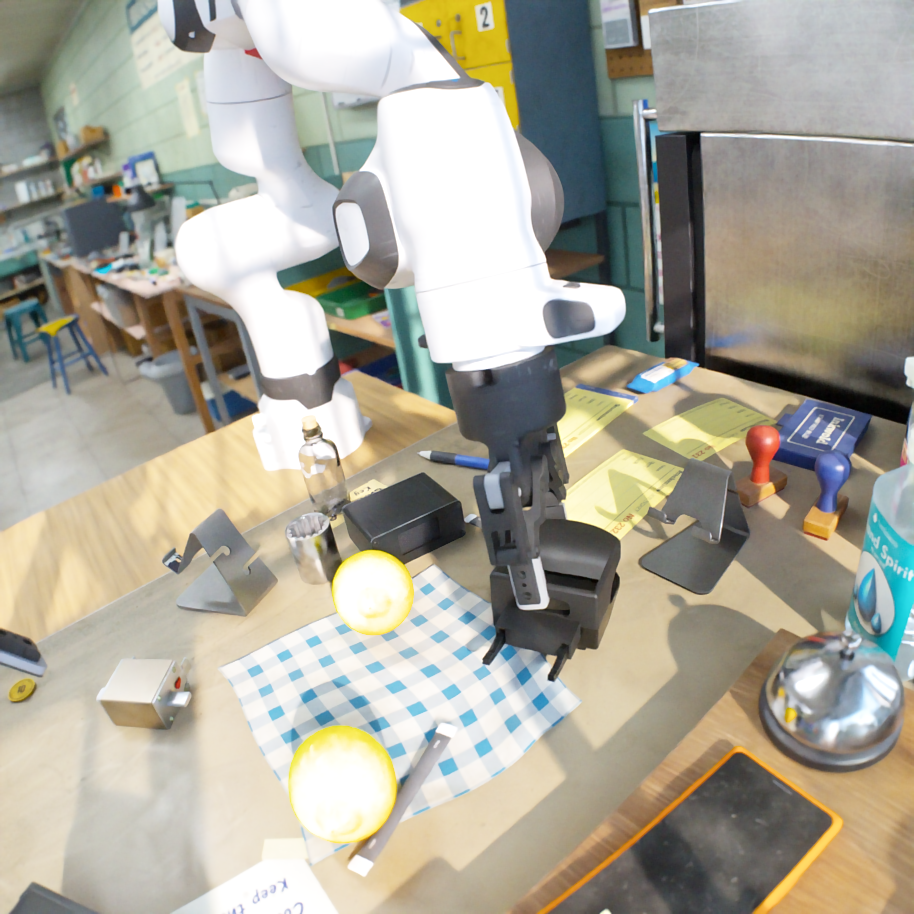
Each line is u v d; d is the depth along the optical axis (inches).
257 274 33.33
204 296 96.36
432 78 20.67
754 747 13.27
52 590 31.27
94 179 187.06
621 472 25.70
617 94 53.27
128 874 13.32
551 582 17.68
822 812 11.21
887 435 25.16
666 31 27.29
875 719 11.72
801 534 20.91
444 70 20.55
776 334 30.08
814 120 24.19
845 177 24.29
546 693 17.05
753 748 13.25
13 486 118.62
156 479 40.54
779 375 30.86
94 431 136.47
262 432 43.38
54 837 14.20
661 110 29.51
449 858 13.32
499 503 16.08
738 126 26.95
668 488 24.32
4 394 175.50
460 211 15.11
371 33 19.87
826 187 25.13
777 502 22.63
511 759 15.38
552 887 11.35
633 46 49.00
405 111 14.83
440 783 15.03
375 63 20.68
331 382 38.07
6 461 130.44
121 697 17.05
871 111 22.21
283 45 19.82
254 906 12.58
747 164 27.48
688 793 12.29
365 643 19.65
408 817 14.29
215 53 27.23
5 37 170.00
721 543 21.05
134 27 133.06
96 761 16.44
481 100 14.87
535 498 17.32
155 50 127.95
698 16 25.77
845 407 28.68
